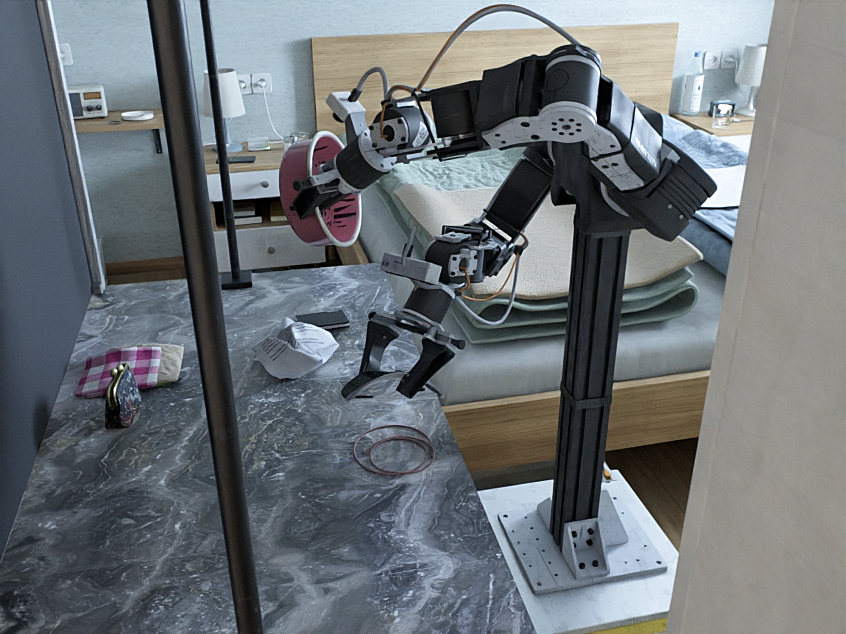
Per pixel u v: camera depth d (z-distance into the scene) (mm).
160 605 916
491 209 1354
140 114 3349
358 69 3572
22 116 1260
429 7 3573
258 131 3631
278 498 1079
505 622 892
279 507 1063
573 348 1294
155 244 3742
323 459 1153
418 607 912
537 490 1620
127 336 1481
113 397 1199
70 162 1539
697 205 1009
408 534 1016
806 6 360
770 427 418
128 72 3405
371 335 1169
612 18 3783
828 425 376
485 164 3183
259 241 3434
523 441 2097
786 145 382
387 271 1127
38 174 1320
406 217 2660
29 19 1359
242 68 3502
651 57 3861
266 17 3437
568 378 1329
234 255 1651
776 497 420
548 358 2074
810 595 402
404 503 1068
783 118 382
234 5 3389
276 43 3490
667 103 3982
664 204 989
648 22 3831
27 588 940
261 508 1061
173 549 995
